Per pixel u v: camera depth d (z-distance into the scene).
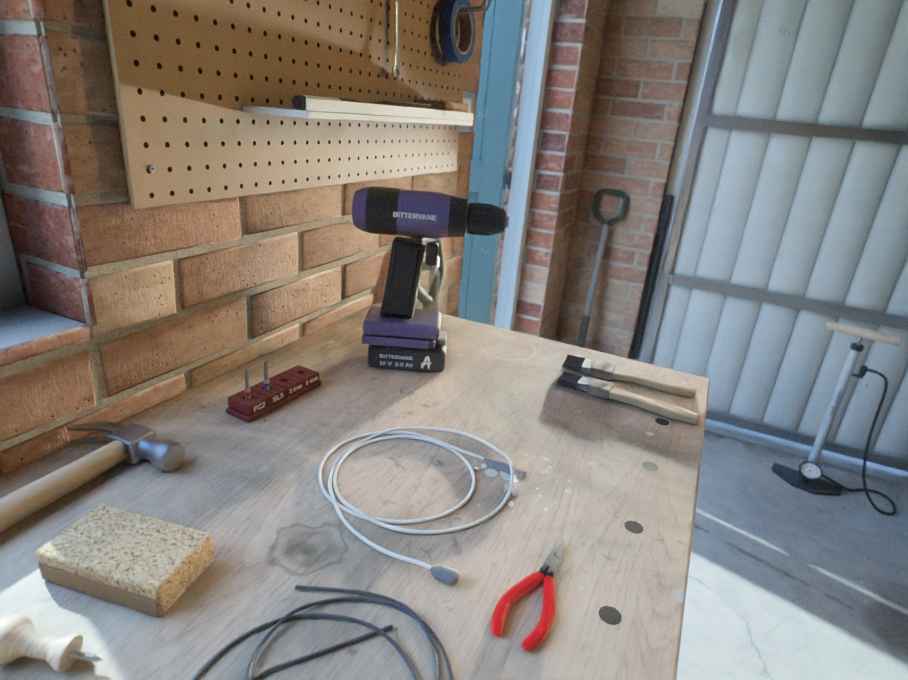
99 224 0.570
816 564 1.792
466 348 0.928
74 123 0.527
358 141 0.892
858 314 2.211
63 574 0.417
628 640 0.425
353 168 0.897
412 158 1.056
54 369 0.562
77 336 0.576
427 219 0.746
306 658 0.386
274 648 0.393
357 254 1.016
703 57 2.155
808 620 1.577
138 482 0.544
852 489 2.184
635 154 2.315
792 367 2.397
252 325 0.811
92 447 0.589
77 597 0.417
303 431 0.655
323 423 0.675
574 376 0.831
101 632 0.392
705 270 2.422
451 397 0.765
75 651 0.365
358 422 0.684
